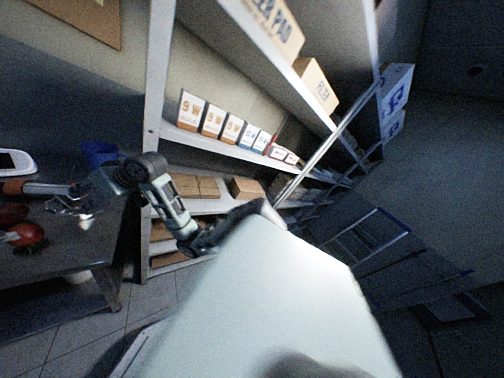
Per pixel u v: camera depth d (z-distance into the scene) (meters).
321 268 0.139
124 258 0.835
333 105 0.673
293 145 1.320
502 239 1.126
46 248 0.348
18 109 0.438
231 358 0.059
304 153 1.514
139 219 1.043
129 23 0.431
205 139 0.443
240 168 1.193
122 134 0.629
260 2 0.309
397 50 1.084
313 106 0.534
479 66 1.036
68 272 0.349
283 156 0.771
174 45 0.514
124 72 0.500
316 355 0.075
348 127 1.464
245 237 0.122
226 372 0.055
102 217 0.475
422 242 1.492
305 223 2.524
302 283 0.112
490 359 1.412
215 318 0.067
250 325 0.072
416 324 2.098
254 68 0.498
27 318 0.521
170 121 0.413
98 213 0.478
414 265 1.523
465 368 1.473
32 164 0.459
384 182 1.802
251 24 0.283
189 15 0.373
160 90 0.287
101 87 0.497
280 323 0.080
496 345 1.477
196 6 0.303
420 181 1.542
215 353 0.058
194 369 0.051
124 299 0.837
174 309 0.063
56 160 0.545
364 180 1.986
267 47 0.326
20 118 0.453
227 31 0.335
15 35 0.354
